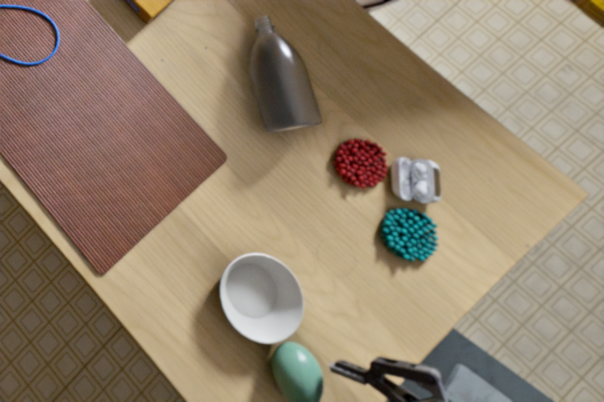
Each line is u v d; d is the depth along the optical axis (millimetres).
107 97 751
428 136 747
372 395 689
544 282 1424
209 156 736
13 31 768
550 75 1519
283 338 666
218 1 782
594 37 1539
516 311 1411
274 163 739
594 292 1422
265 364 693
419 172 707
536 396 1102
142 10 748
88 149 737
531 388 1104
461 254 720
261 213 726
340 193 732
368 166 739
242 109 752
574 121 1497
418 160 719
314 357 695
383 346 699
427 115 753
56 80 755
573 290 1422
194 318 702
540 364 1391
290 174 736
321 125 749
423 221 711
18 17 772
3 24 770
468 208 731
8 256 1420
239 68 763
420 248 710
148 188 727
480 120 752
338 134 747
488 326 1404
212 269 713
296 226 724
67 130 741
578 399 1380
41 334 1386
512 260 720
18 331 1387
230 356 694
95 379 1368
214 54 767
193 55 767
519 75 1519
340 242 721
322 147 743
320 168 738
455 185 736
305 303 707
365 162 723
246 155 740
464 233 725
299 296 678
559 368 1390
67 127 742
